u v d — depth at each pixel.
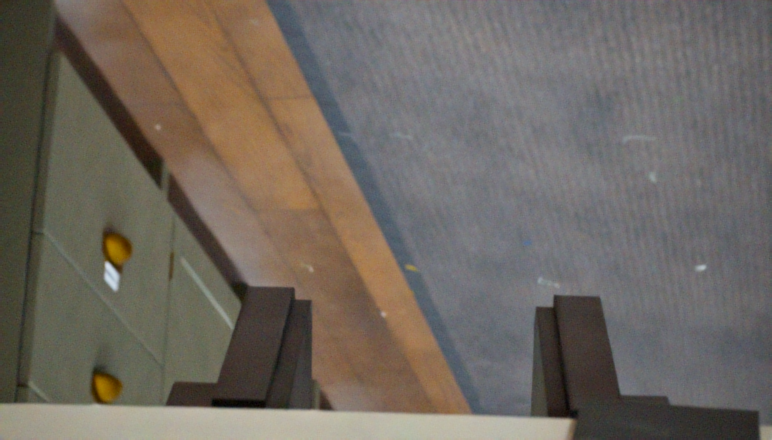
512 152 3.592
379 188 3.754
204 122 3.532
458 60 3.279
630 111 3.427
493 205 3.809
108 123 3.312
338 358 4.649
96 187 3.242
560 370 0.219
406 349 4.578
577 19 3.140
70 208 3.119
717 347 4.489
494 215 3.852
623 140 3.532
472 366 4.655
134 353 3.398
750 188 3.700
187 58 3.313
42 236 2.998
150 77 3.379
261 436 0.162
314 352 4.617
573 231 3.911
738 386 4.732
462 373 4.705
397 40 3.223
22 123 3.068
